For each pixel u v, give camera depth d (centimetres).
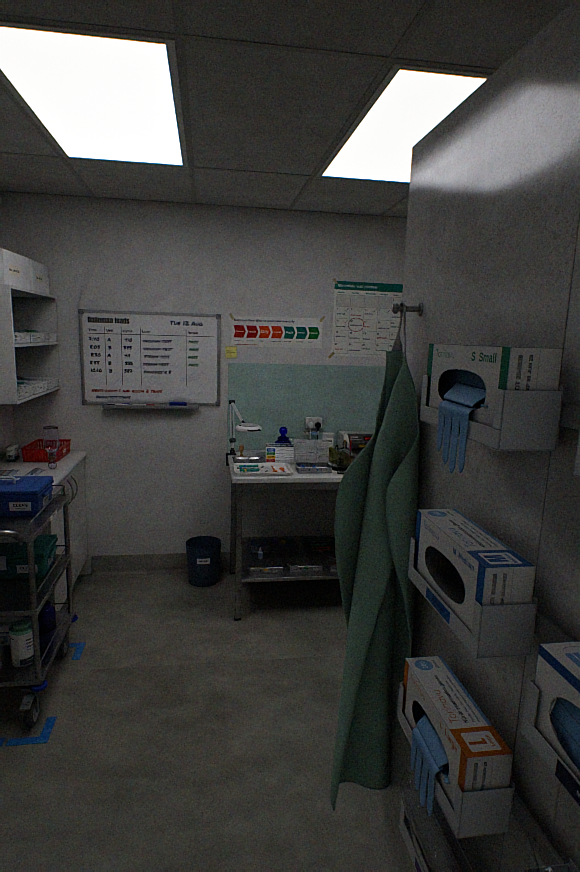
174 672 273.3
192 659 284.6
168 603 342.7
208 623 320.5
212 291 356.6
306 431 378.5
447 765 84.7
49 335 328.1
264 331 366.2
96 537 376.1
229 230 351.1
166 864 174.5
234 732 233.3
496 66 162.0
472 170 91.9
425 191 111.6
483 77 167.4
